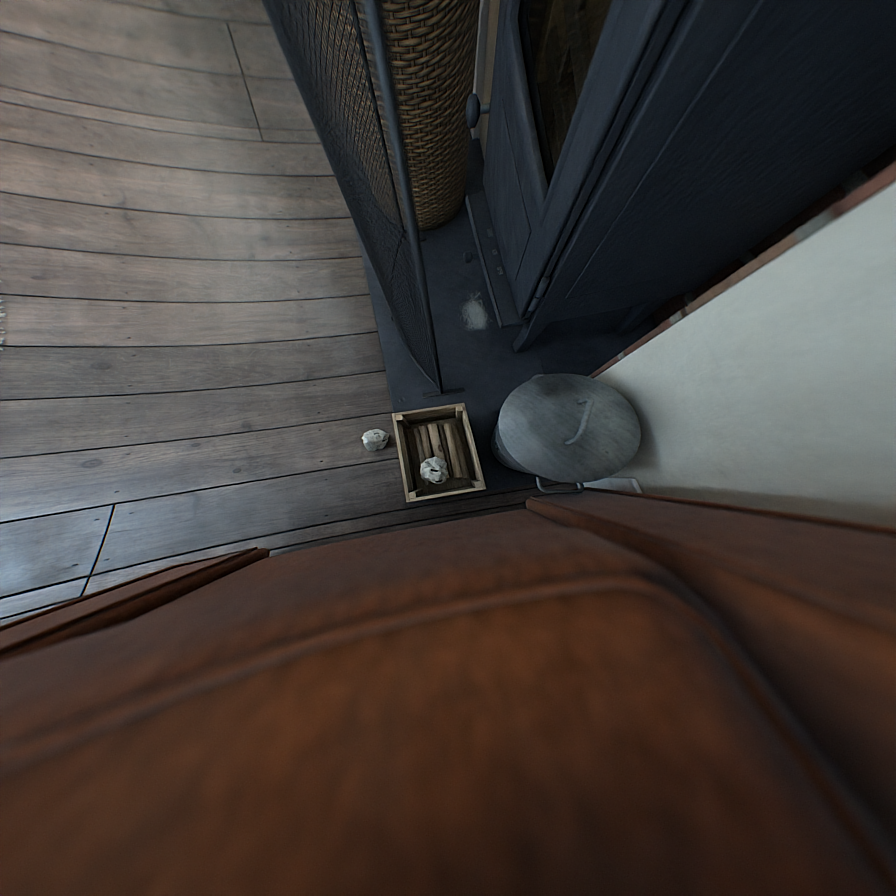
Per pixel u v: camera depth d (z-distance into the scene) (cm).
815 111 28.8
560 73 40.0
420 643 10.3
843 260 19.6
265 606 12.9
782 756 9.6
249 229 70.3
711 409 26.3
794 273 21.1
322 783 8.7
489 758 8.7
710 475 27.9
